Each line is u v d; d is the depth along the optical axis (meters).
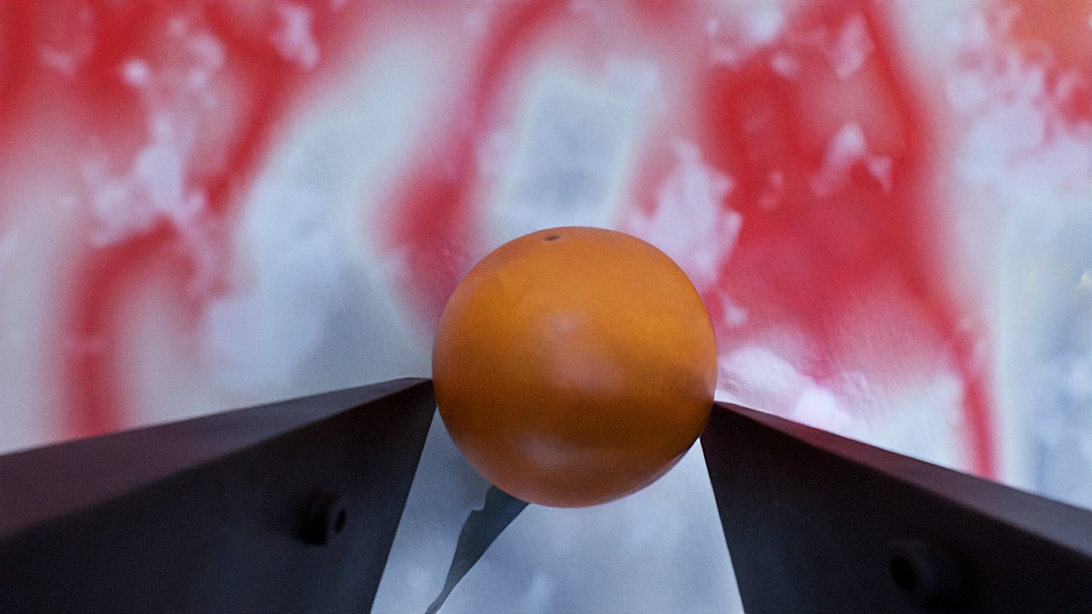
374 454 0.072
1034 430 0.149
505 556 0.137
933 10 0.151
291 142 0.137
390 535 0.083
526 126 0.141
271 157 0.136
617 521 0.140
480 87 0.141
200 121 0.135
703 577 0.141
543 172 0.141
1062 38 0.154
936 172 0.150
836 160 0.148
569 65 0.143
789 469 0.068
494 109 0.141
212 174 0.135
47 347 0.131
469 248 0.139
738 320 0.144
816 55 0.148
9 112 0.132
